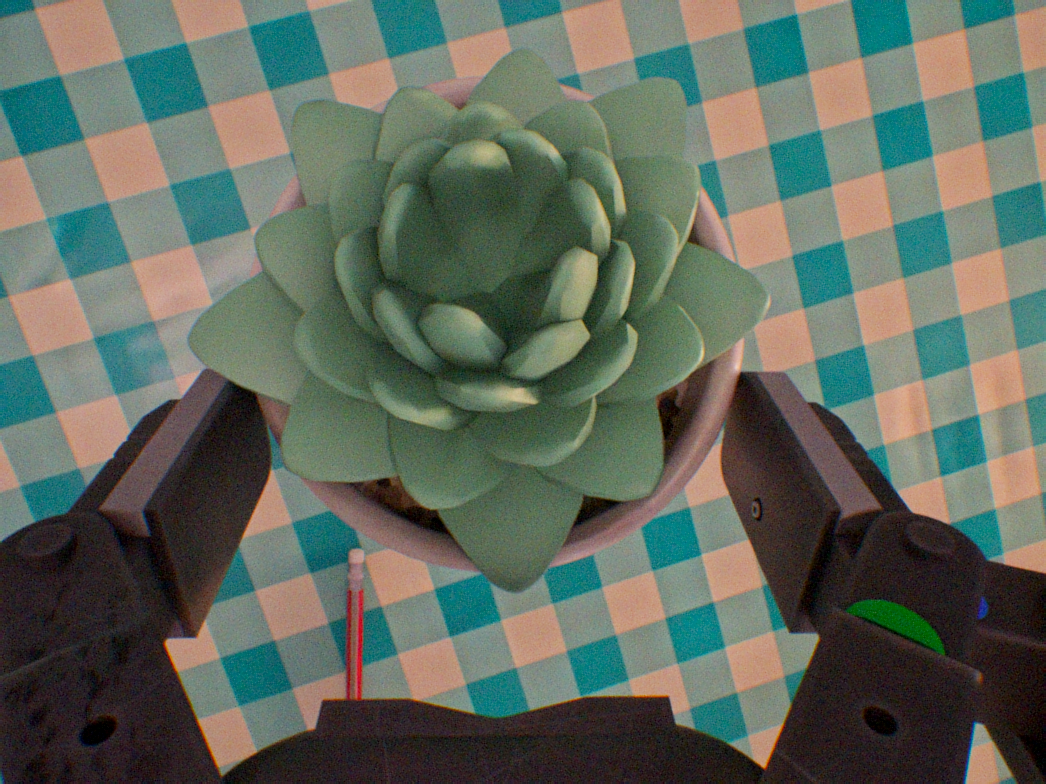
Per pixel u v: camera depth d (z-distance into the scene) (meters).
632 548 0.343
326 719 0.061
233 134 0.296
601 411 0.103
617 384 0.100
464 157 0.078
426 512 0.126
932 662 0.059
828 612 0.088
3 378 0.299
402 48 0.298
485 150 0.079
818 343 0.339
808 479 0.090
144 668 0.057
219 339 0.103
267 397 0.106
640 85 0.111
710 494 0.343
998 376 0.352
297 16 0.292
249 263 0.304
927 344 0.345
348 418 0.101
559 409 0.095
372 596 0.331
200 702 0.329
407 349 0.085
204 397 0.103
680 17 0.310
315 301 0.098
